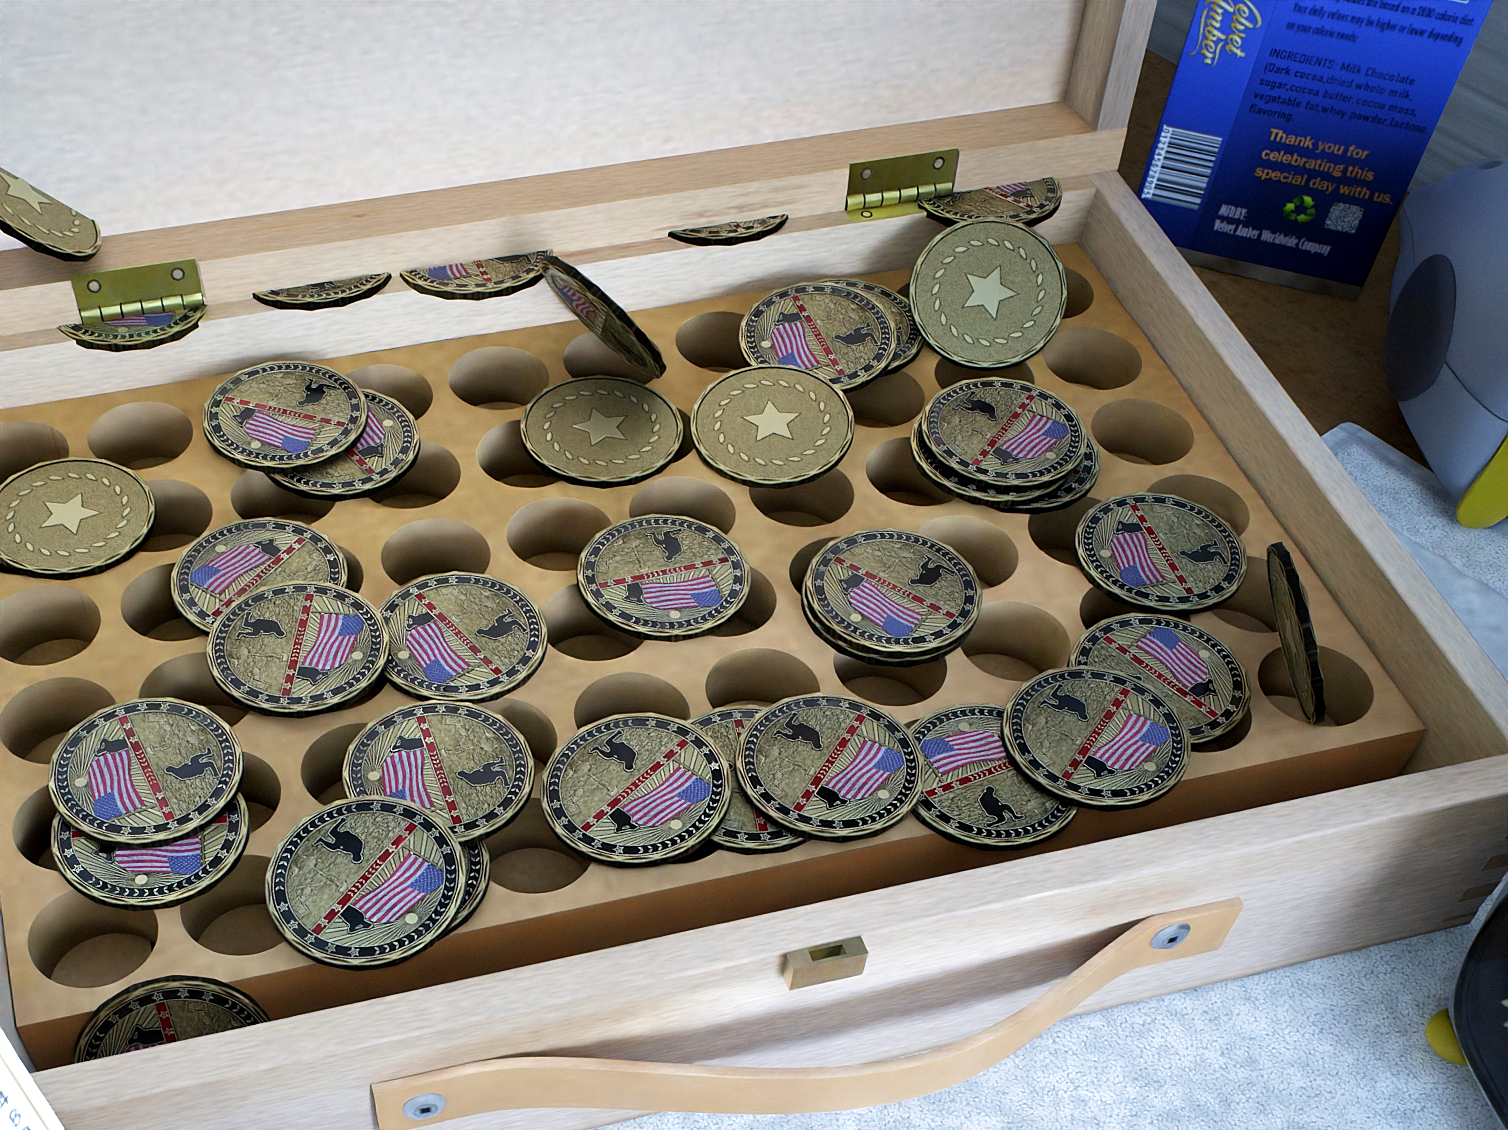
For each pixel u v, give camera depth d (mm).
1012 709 415
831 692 424
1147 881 378
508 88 471
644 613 434
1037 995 408
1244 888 392
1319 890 403
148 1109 345
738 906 404
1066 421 467
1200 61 536
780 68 487
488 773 400
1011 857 419
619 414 474
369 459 462
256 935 405
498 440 479
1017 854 418
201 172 466
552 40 464
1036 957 393
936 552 443
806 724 410
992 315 492
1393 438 545
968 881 372
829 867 401
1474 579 509
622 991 356
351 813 392
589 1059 365
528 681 424
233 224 475
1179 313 486
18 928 381
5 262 464
